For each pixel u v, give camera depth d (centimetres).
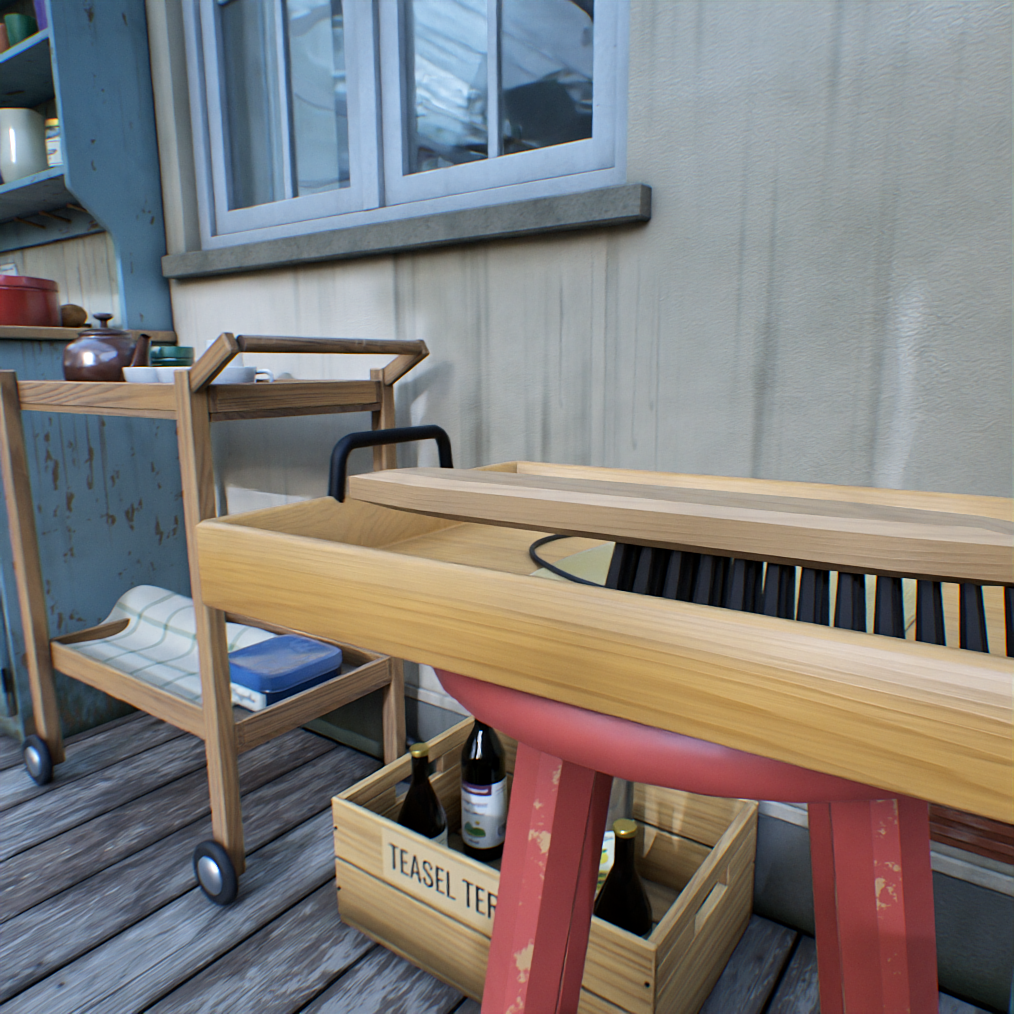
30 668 147.1
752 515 26.1
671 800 114.3
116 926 111.5
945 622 34.7
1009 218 83.2
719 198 100.9
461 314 128.8
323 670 129.9
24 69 171.3
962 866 95.8
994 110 82.5
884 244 90.6
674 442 110.1
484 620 29.3
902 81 86.9
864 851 31.3
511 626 28.7
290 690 124.8
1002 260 84.2
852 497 48.5
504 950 36.2
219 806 113.9
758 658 23.5
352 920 110.3
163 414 111.9
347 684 131.7
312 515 44.5
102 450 167.9
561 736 28.3
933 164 86.5
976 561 22.7
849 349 94.6
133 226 168.2
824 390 97.1
